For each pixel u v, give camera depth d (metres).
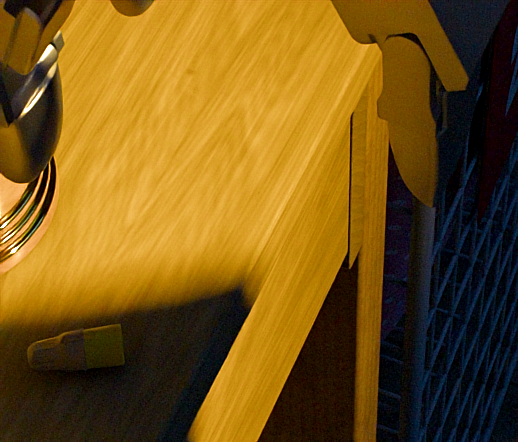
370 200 0.749
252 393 0.635
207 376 0.475
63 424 0.454
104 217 0.510
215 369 0.481
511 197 1.280
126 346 0.473
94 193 0.518
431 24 0.287
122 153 0.530
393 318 1.147
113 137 0.536
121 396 0.460
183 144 0.531
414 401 1.028
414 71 0.300
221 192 0.515
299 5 0.578
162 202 0.513
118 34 0.574
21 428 0.454
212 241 0.500
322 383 0.845
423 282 0.950
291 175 0.518
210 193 0.515
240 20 0.574
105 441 0.449
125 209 0.512
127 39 0.571
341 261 0.724
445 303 1.675
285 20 0.573
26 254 0.500
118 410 0.456
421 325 0.976
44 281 0.493
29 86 0.353
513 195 1.267
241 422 0.630
